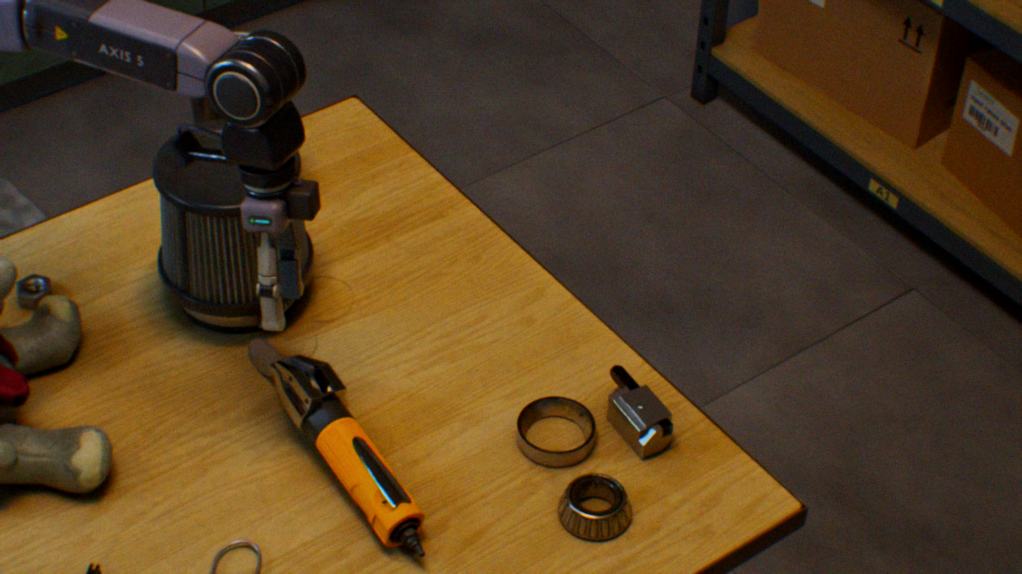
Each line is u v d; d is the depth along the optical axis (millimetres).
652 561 1486
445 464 1558
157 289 1710
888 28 2820
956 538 2459
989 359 2715
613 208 2951
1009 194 2737
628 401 1572
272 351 1604
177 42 1361
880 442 2585
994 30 2525
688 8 3383
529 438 1583
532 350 1663
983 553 2441
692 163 3042
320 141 1882
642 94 3182
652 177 3012
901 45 2813
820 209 2965
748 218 2941
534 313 1699
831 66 2953
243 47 1357
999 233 2746
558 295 1719
